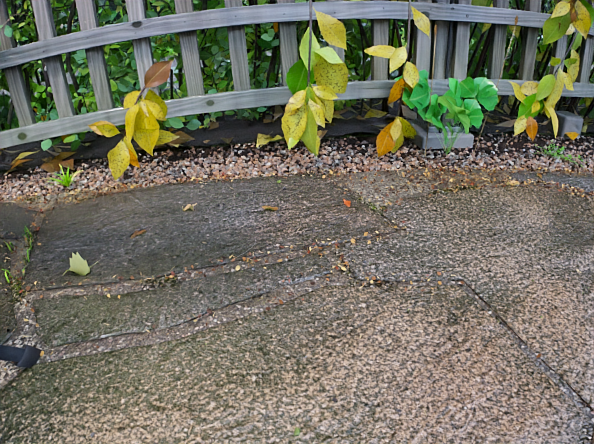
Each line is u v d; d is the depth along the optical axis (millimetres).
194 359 405
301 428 332
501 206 705
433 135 1016
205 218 685
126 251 595
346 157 961
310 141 812
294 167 904
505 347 404
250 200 744
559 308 450
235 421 338
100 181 875
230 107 890
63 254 589
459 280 519
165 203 744
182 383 376
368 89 913
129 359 401
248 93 879
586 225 635
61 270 549
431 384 369
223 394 366
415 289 503
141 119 785
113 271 548
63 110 842
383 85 913
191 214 700
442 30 897
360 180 805
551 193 759
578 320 427
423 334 431
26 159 1068
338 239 615
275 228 648
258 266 555
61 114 846
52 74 792
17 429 308
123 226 667
